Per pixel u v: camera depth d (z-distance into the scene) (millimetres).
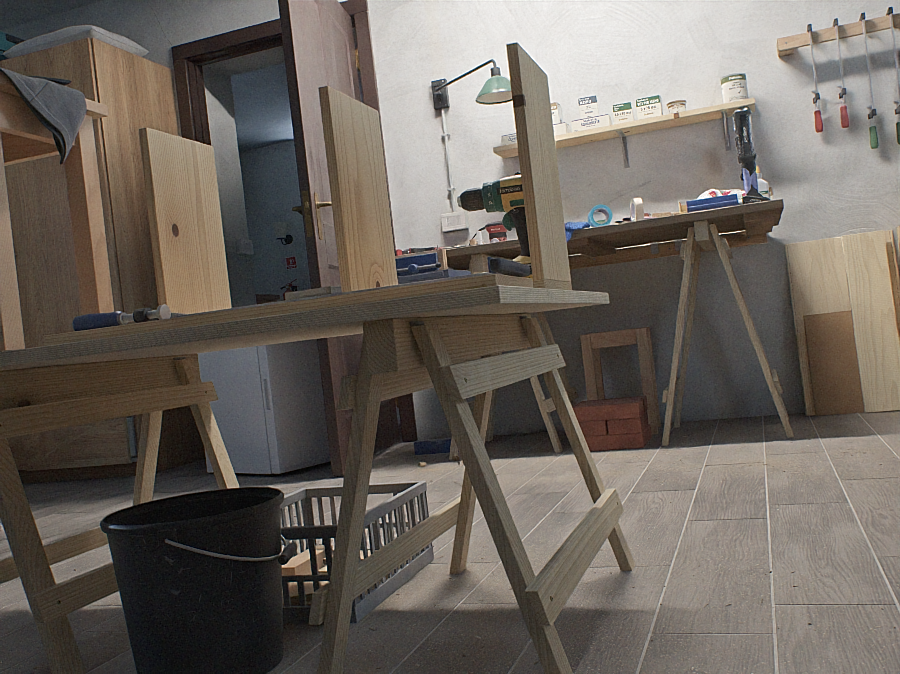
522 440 3682
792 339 3538
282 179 8080
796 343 3534
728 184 3598
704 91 3615
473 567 1753
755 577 1481
